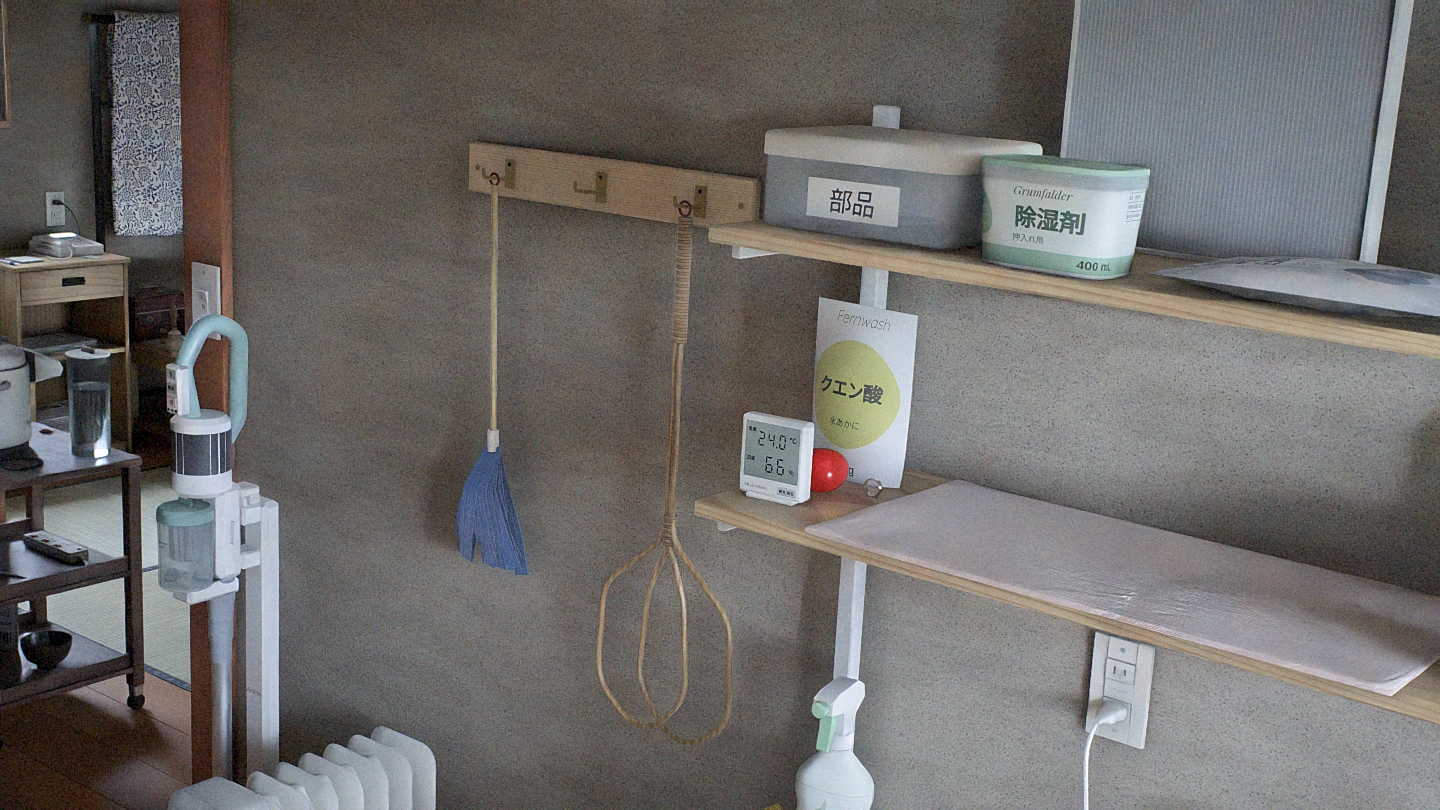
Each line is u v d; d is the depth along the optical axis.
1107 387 1.970
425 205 2.612
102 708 4.278
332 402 2.812
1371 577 1.818
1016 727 2.109
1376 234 1.699
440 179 2.584
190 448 2.633
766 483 1.954
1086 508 2.008
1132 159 1.827
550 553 2.557
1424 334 1.438
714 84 2.247
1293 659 1.545
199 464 2.639
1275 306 1.537
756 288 2.254
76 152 6.474
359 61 2.654
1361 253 1.690
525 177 2.456
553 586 2.563
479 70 2.502
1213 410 1.897
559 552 2.545
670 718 2.458
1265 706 1.910
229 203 2.893
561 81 2.408
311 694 2.959
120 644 4.684
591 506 2.492
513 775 2.677
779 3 2.167
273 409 2.909
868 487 2.032
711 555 2.367
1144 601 1.677
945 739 2.175
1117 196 1.614
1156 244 1.826
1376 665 1.544
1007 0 1.976
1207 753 1.961
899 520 1.893
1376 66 1.664
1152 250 1.820
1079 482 2.009
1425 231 1.735
